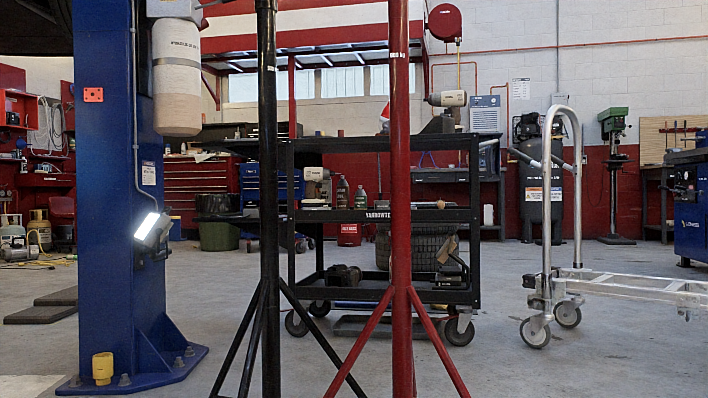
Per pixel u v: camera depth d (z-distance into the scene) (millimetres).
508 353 1981
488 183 6575
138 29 1777
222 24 6080
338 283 2309
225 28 6073
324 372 1796
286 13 5911
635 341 2120
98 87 1728
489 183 6572
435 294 2054
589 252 5061
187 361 1879
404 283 1155
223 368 1417
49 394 1635
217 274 3972
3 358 2003
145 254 1841
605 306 2750
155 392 1637
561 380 1698
